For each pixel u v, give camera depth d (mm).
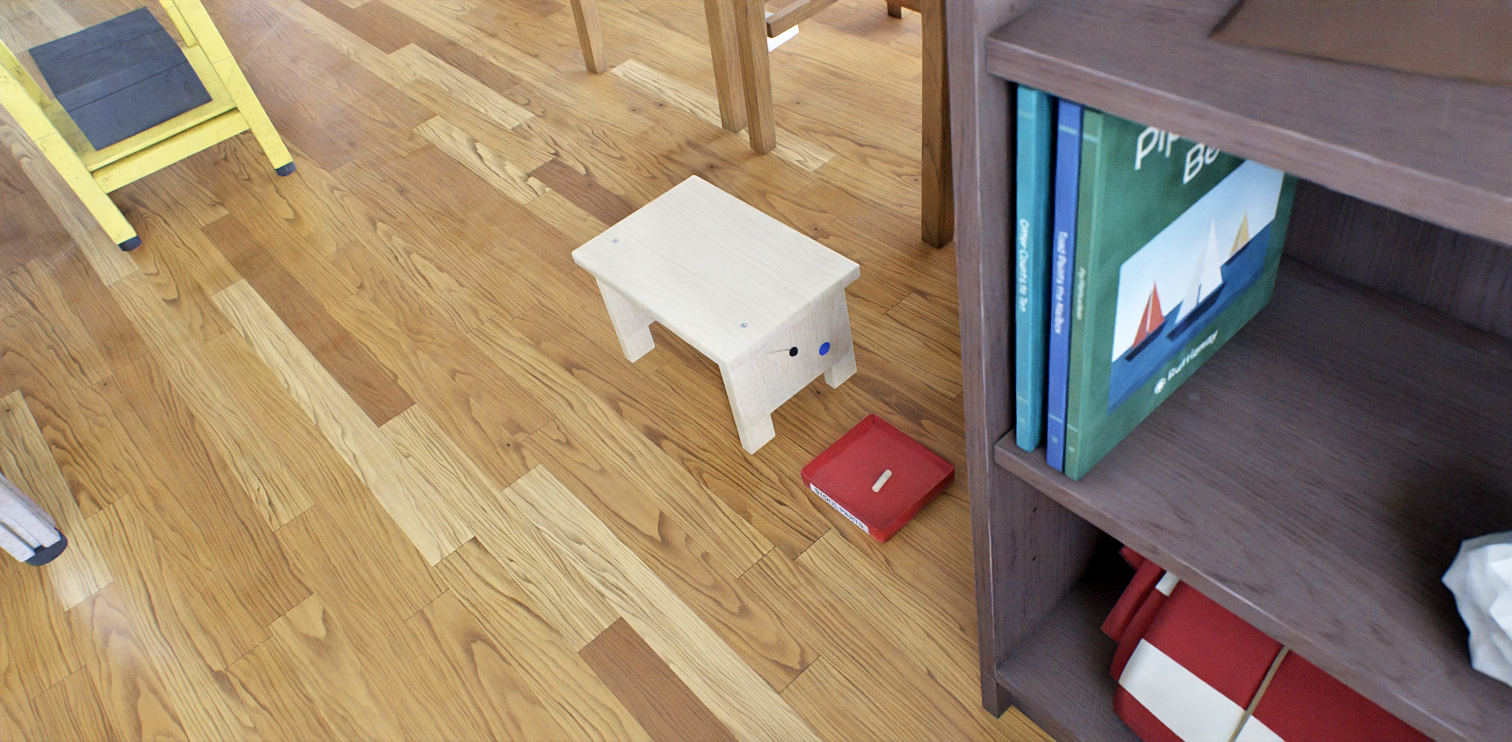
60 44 1829
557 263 1562
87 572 1278
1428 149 372
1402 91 398
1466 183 357
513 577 1157
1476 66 396
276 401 1446
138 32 1814
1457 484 606
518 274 1559
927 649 1007
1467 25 407
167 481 1369
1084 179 498
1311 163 394
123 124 1748
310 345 1523
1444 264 678
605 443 1278
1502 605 496
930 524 1108
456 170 1804
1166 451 657
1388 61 409
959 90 507
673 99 1849
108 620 1218
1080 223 517
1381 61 410
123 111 1739
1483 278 664
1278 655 716
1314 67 419
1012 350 643
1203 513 621
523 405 1353
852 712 975
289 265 1682
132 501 1354
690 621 1076
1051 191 541
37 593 1268
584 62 2007
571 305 1485
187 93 1781
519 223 1656
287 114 2064
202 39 1702
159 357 1566
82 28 2573
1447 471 613
